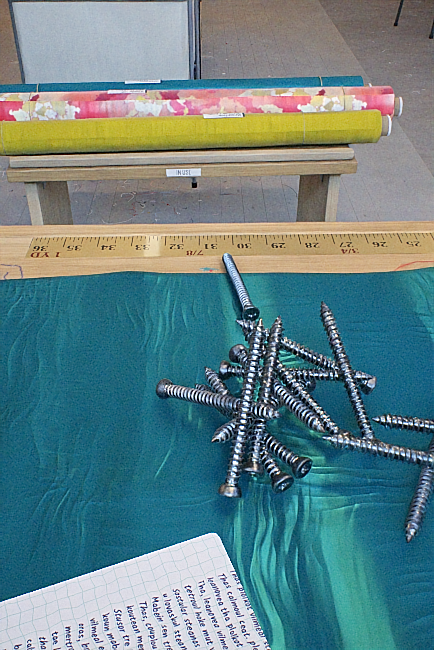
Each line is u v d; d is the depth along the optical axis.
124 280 0.460
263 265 0.479
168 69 2.378
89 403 0.365
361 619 0.265
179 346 0.404
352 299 0.443
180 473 0.325
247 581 0.279
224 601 0.271
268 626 0.263
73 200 2.598
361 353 0.398
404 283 0.458
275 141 1.811
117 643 0.257
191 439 0.343
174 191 2.656
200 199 2.599
